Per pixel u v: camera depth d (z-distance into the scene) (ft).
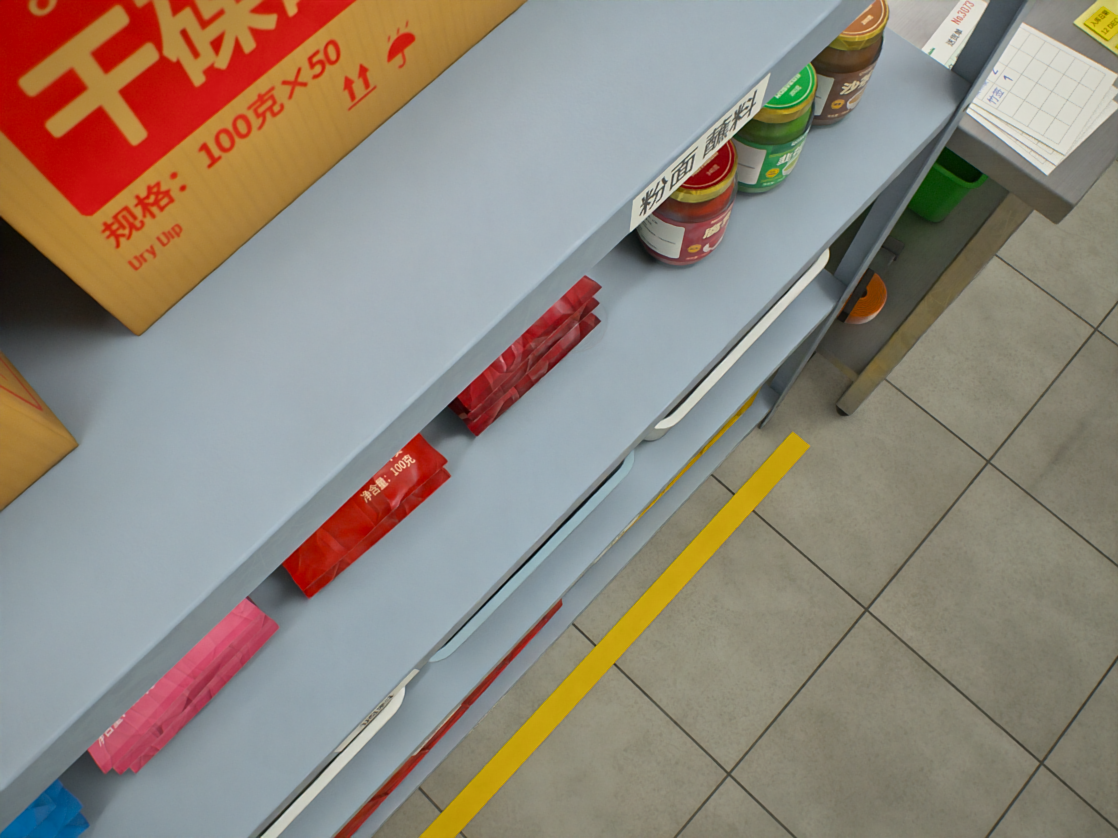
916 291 5.400
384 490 2.172
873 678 5.227
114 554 0.966
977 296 6.032
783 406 5.797
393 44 1.052
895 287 5.412
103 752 1.915
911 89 2.730
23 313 1.065
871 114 2.701
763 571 5.448
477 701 4.853
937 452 5.675
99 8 0.731
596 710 5.199
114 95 0.800
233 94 0.911
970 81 2.738
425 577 2.263
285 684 2.182
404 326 1.049
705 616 5.365
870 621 5.336
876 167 2.639
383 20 1.011
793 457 5.677
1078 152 3.144
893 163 2.642
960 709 5.158
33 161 0.780
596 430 2.383
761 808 5.006
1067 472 5.614
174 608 0.945
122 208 0.897
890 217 3.485
